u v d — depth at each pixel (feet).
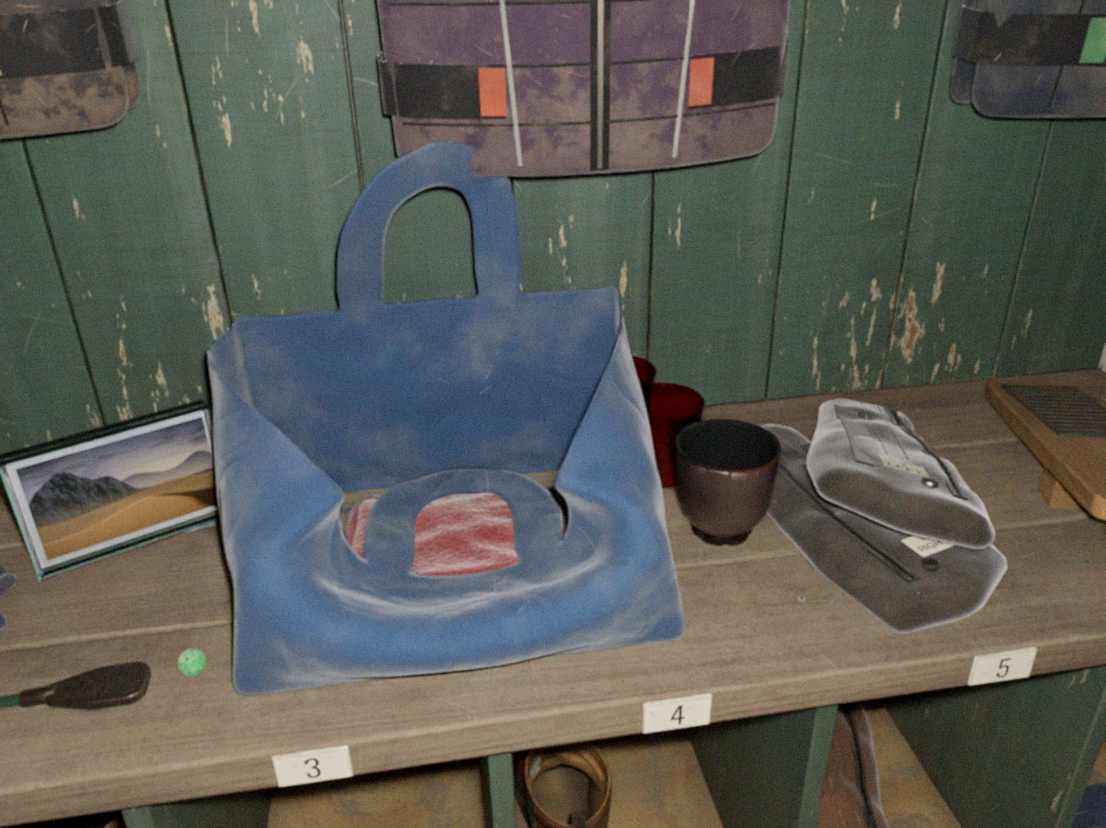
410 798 3.401
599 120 2.405
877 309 3.306
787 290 3.207
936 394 3.451
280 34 2.557
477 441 2.913
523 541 2.437
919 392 3.467
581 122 2.407
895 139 3.015
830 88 2.898
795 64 2.841
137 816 2.081
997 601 2.394
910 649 2.241
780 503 2.683
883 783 3.428
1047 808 2.759
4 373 2.871
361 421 2.811
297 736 2.028
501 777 2.224
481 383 2.815
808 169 3.012
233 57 2.564
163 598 2.458
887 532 2.465
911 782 3.430
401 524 2.515
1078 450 2.726
